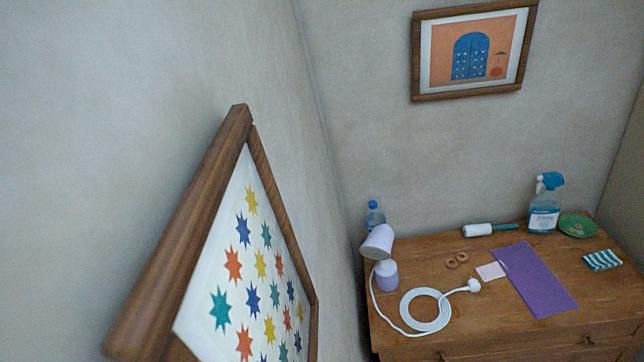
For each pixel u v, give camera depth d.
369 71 1.046
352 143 1.198
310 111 0.943
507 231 1.373
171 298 0.164
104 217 0.172
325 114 1.131
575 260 1.211
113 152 0.186
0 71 0.132
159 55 0.245
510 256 1.275
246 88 0.429
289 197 0.559
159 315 0.154
